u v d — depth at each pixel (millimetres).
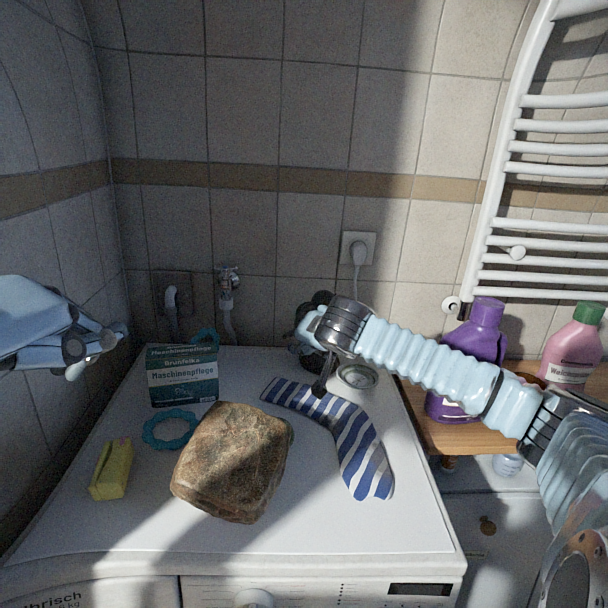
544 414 385
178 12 695
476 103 776
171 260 905
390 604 515
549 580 164
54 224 620
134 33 707
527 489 840
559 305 989
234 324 985
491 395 421
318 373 845
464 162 827
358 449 638
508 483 848
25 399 561
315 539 505
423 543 505
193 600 496
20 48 552
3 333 236
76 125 667
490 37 727
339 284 944
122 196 837
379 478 591
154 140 790
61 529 494
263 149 805
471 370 436
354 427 694
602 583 132
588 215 886
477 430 787
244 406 584
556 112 787
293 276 932
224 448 524
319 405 742
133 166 811
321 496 568
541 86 766
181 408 725
